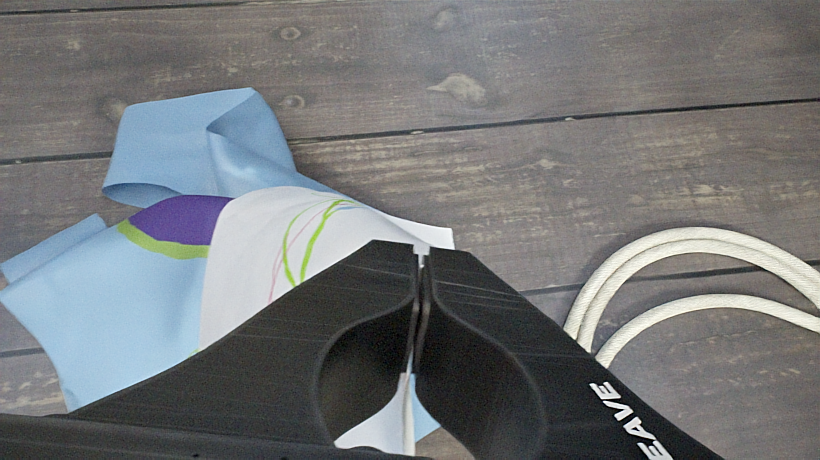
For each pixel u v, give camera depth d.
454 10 0.511
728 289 0.430
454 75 0.485
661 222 0.447
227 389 0.075
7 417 0.054
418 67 0.485
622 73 0.499
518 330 0.097
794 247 0.447
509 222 0.437
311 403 0.074
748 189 0.464
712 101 0.494
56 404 0.366
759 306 0.418
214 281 0.292
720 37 0.522
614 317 0.415
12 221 0.408
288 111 0.459
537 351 0.092
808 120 0.494
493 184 0.448
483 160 0.456
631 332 0.402
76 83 0.454
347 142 0.453
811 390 0.405
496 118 0.472
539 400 0.081
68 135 0.437
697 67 0.507
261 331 0.086
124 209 0.418
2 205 0.412
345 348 0.091
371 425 0.160
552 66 0.496
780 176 0.471
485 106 0.475
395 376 0.107
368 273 0.107
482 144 0.461
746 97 0.499
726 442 0.388
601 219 0.444
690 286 0.428
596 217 0.444
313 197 0.270
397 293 0.102
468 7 0.514
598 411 0.081
